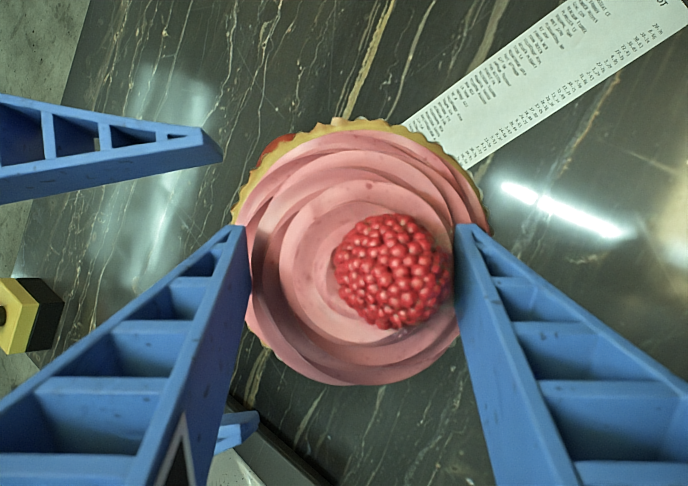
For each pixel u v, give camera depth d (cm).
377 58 46.0
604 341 8.0
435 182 12.3
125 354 8.5
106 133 12.8
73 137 13.8
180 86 59.6
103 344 8.2
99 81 67.9
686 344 33.3
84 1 212.2
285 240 11.0
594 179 36.5
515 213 39.2
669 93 34.3
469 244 10.5
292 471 44.7
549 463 6.0
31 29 233.4
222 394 9.3
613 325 35.5
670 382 7.1
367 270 9.2
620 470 5.9
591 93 36.8
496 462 8.2
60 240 71.3
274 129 52.0
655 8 34.8
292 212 11.6
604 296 35.8
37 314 67.9
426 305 9.0
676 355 33.5
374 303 9.3
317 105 49.3
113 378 7.4
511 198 39.4
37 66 229.5
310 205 11.0
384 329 9.8
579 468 6.0
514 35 39.8
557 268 37.5
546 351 8.2
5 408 6.9
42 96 226.4
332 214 10.5
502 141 39.9
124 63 65.3
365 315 9.8
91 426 7.5
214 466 45.5
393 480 43.7
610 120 36.1
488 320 8.6
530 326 8.2
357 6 47.4
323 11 49.3
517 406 7.1
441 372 41.8
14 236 234.4
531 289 9.2
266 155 14.0
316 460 47.8
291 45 51.2
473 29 41.5
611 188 35.9
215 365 8.8
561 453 6.1
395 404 43.8
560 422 7.2
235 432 11.9
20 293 67.9
